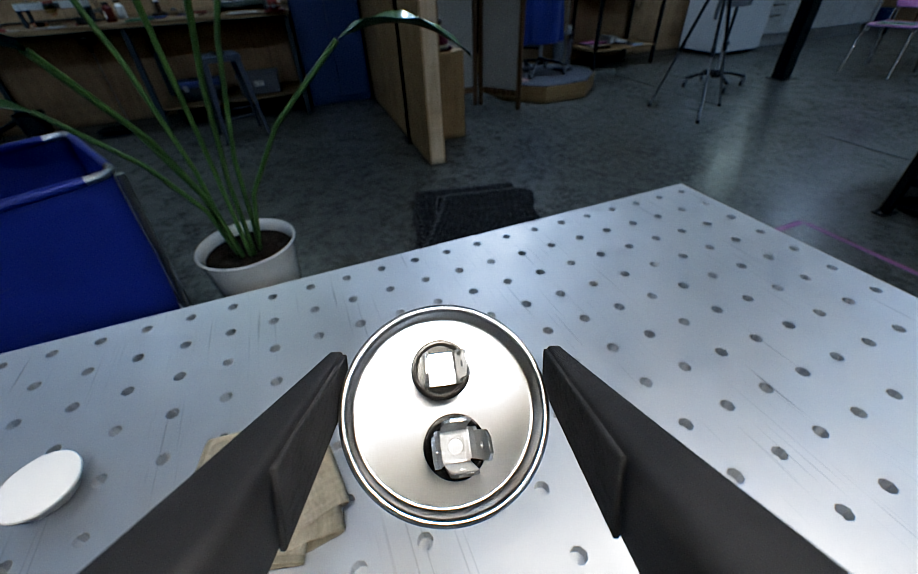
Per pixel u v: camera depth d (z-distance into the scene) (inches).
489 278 21.88
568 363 3.84
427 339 4.35
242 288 56.32
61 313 44.97
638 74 189.60
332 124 150.72
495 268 22.57
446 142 129.31
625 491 2.48
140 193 109.44
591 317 19.13
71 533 12.67
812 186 93.84
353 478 13.61
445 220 82.58
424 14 93.47
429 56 98.89
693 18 219.52
